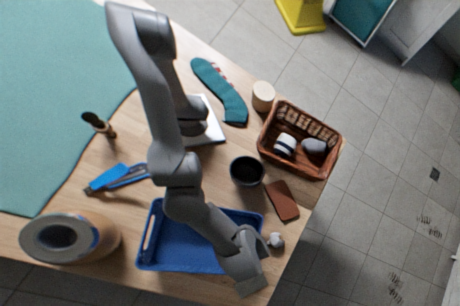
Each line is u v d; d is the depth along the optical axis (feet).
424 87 8.481
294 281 5.850
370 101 7.263
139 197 2.374
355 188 6.850
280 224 3.050
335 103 6.653
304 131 3.240
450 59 9.287
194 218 1.645
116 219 2.282
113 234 2.046
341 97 6.758
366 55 7.268
